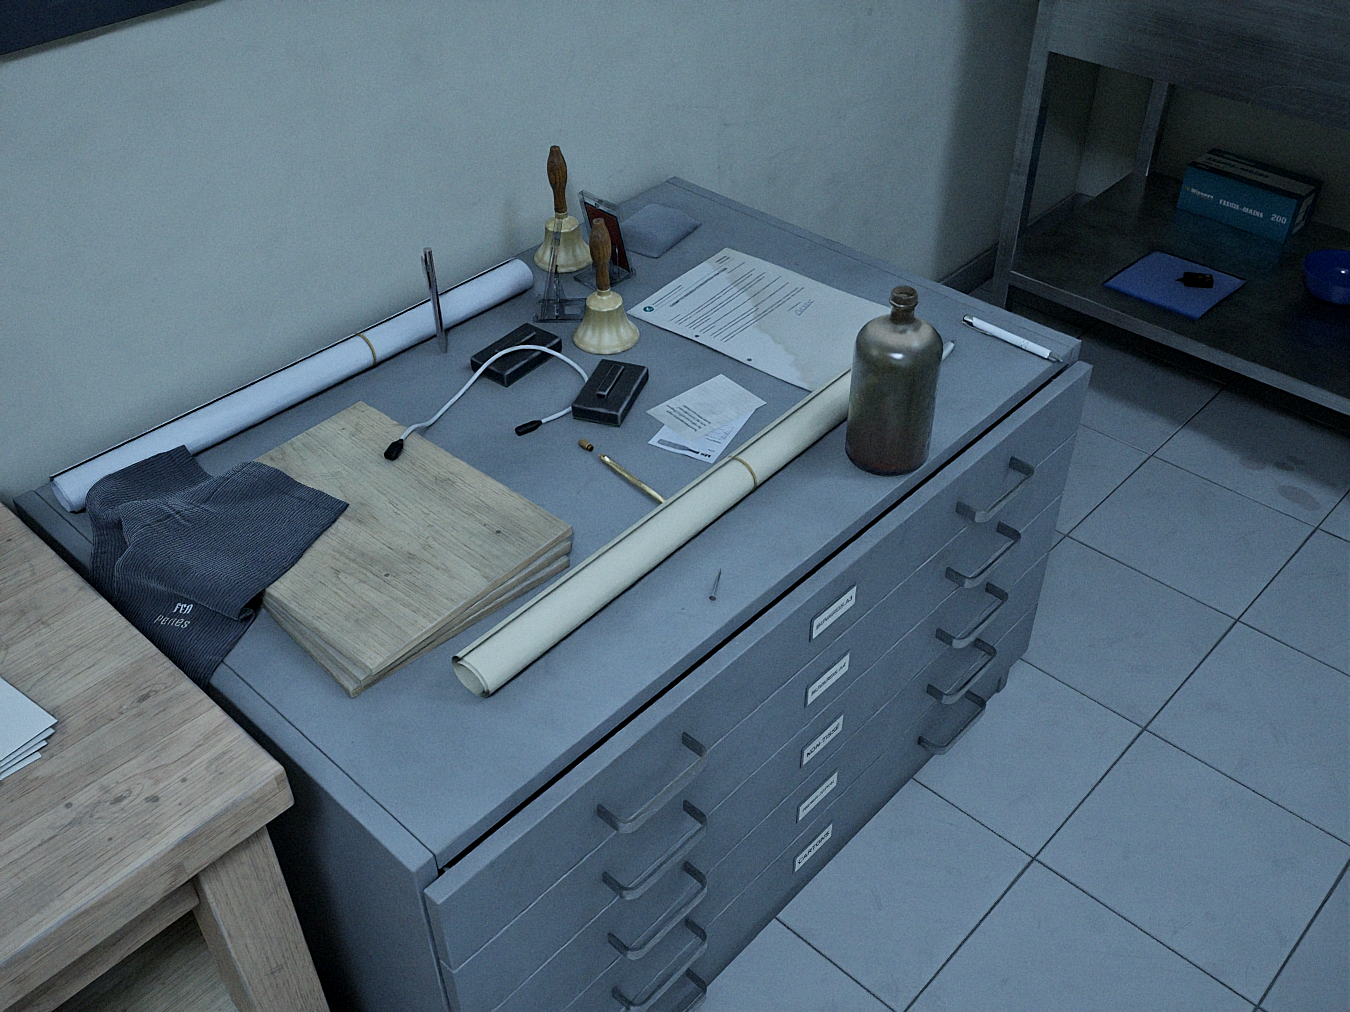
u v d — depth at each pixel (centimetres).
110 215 133.1
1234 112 270.8
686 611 122.8
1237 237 261.8
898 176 243.5
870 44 218.4
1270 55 199.6
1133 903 168.4
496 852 105.4
